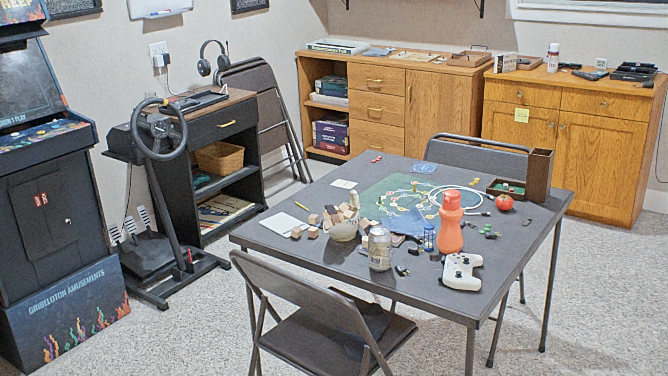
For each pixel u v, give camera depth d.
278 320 1.955
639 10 3.071
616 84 2.963
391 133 3.794
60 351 2.482
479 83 3.427
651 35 3.104
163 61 3.171
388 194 2.122
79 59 2.822
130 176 2.951
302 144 4.359
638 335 2.442
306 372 1.715
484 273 1.642
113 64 2.974
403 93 3.631
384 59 3.696
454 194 1.668
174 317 2.695
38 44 2.312
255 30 3.728
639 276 2.825
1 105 2.186
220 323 2.639
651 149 3.192
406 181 2.217
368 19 4.096
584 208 3.252
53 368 2.418
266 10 3.768
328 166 4.232
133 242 3.135
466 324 1.488
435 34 3.836
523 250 1.742
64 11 2.702
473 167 2.370
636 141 2.964
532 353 2.373
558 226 2.132
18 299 2.307
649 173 3.360
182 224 3.236
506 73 3.254
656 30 3.082
